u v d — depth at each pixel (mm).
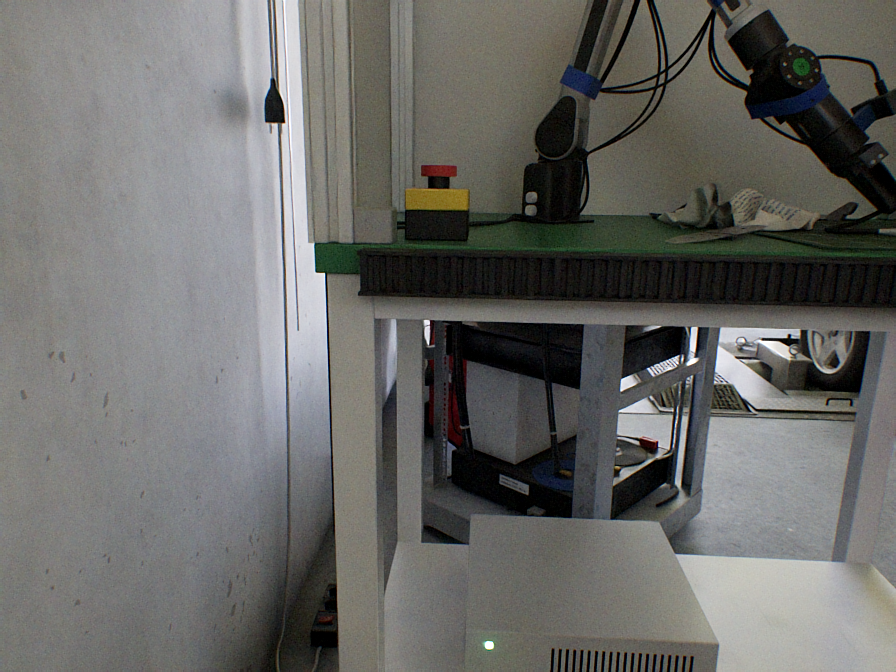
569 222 987
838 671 1022
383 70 1082
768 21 852
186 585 960
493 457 1825
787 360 3283
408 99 1163
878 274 621
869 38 1135
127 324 781
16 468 602
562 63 1172
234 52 1085
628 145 1199
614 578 1053
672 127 1187
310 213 664
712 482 2173
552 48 1167
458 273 644
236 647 1168
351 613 788
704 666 921
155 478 858
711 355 1772
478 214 1198
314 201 661
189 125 929
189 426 953
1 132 574
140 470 820
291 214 1422
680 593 1018
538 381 1776
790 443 2503
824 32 1137
